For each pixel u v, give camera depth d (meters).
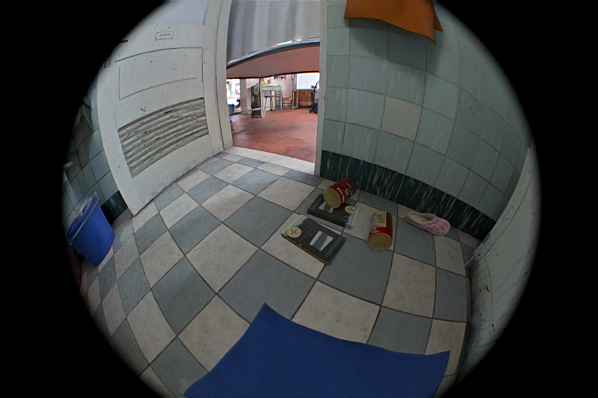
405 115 0.425
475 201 0.369
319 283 0.372
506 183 0.196
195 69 0.570
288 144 1.234
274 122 2.149
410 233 0.497
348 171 0.701
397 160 0.544
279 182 0.757
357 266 0.409
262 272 0.393
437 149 0.412
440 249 0.416
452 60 0.155
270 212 0.588
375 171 0.627
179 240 0.444
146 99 0.368
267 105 3.976
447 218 0.505
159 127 0.548
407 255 0.421
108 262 0.233
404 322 0.248
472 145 0.291
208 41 0.492
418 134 0.434
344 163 0.690
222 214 0.569
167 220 0.515
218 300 0.308
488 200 0.309
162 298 0.257
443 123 0.343
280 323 0.278
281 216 0.573
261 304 0.318
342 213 0.560
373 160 0.606
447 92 0.261
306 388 0.140
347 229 0.525
